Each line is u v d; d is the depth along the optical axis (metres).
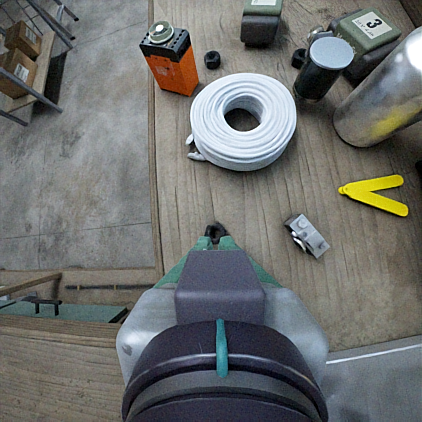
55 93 1.603
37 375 0.258
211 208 0.255
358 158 0.231
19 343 0.273
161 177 0.275
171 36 0.200
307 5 0.287
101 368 0.242
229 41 0.299
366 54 0.203
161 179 0.274
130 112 1.377
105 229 1.244
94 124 1.426
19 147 1.571
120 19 1.632
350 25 0.203
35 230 1.364
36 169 1.473
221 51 0.298
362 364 0.176
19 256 1.355
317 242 0.190
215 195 0.257
